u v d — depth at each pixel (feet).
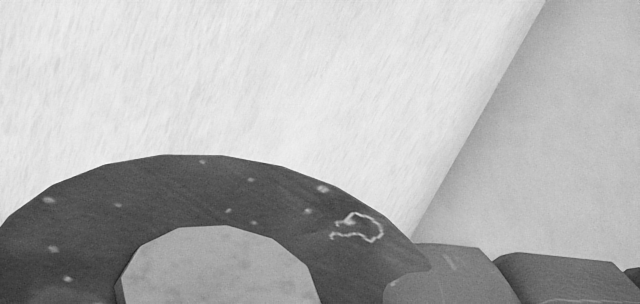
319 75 3.206
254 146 3.257
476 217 4.228
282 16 2.891
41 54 2.432
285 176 0.184
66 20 2.407
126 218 0.170
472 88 3.895
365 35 3.210
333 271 0.169
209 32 2.747
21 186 2.710
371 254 0.173
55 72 2.501
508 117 4.005
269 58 2.988
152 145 2.932
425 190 4.264
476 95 3.955
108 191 0.175
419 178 4.150
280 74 3.076
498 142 4.065
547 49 3.816
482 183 4.166
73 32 2.446
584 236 3.900
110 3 2.455
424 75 3.606
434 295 0.165
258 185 0.181
